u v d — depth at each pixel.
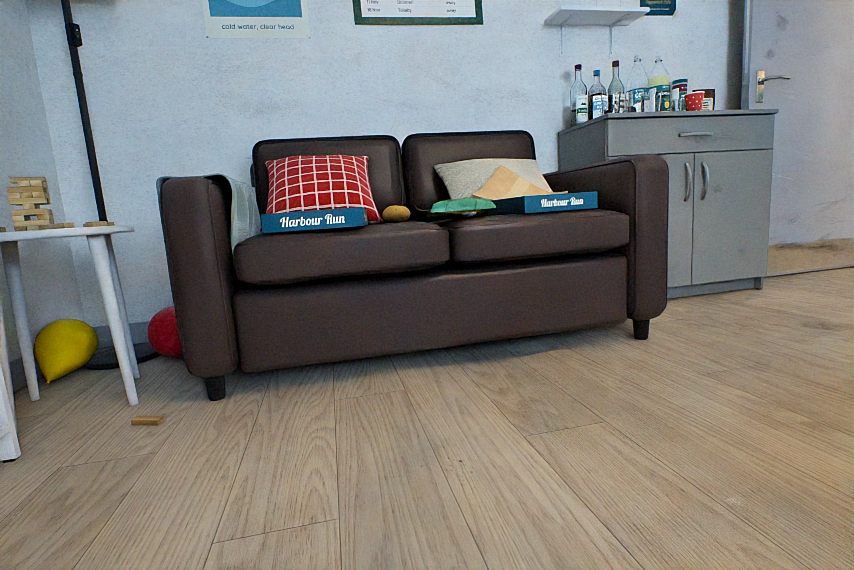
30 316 1.529
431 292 1.268
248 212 1.352
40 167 1.666
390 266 1.187
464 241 1.233
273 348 1.197
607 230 1.316
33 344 1.530
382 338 1.256
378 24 1.932
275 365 1.207
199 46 1.808
